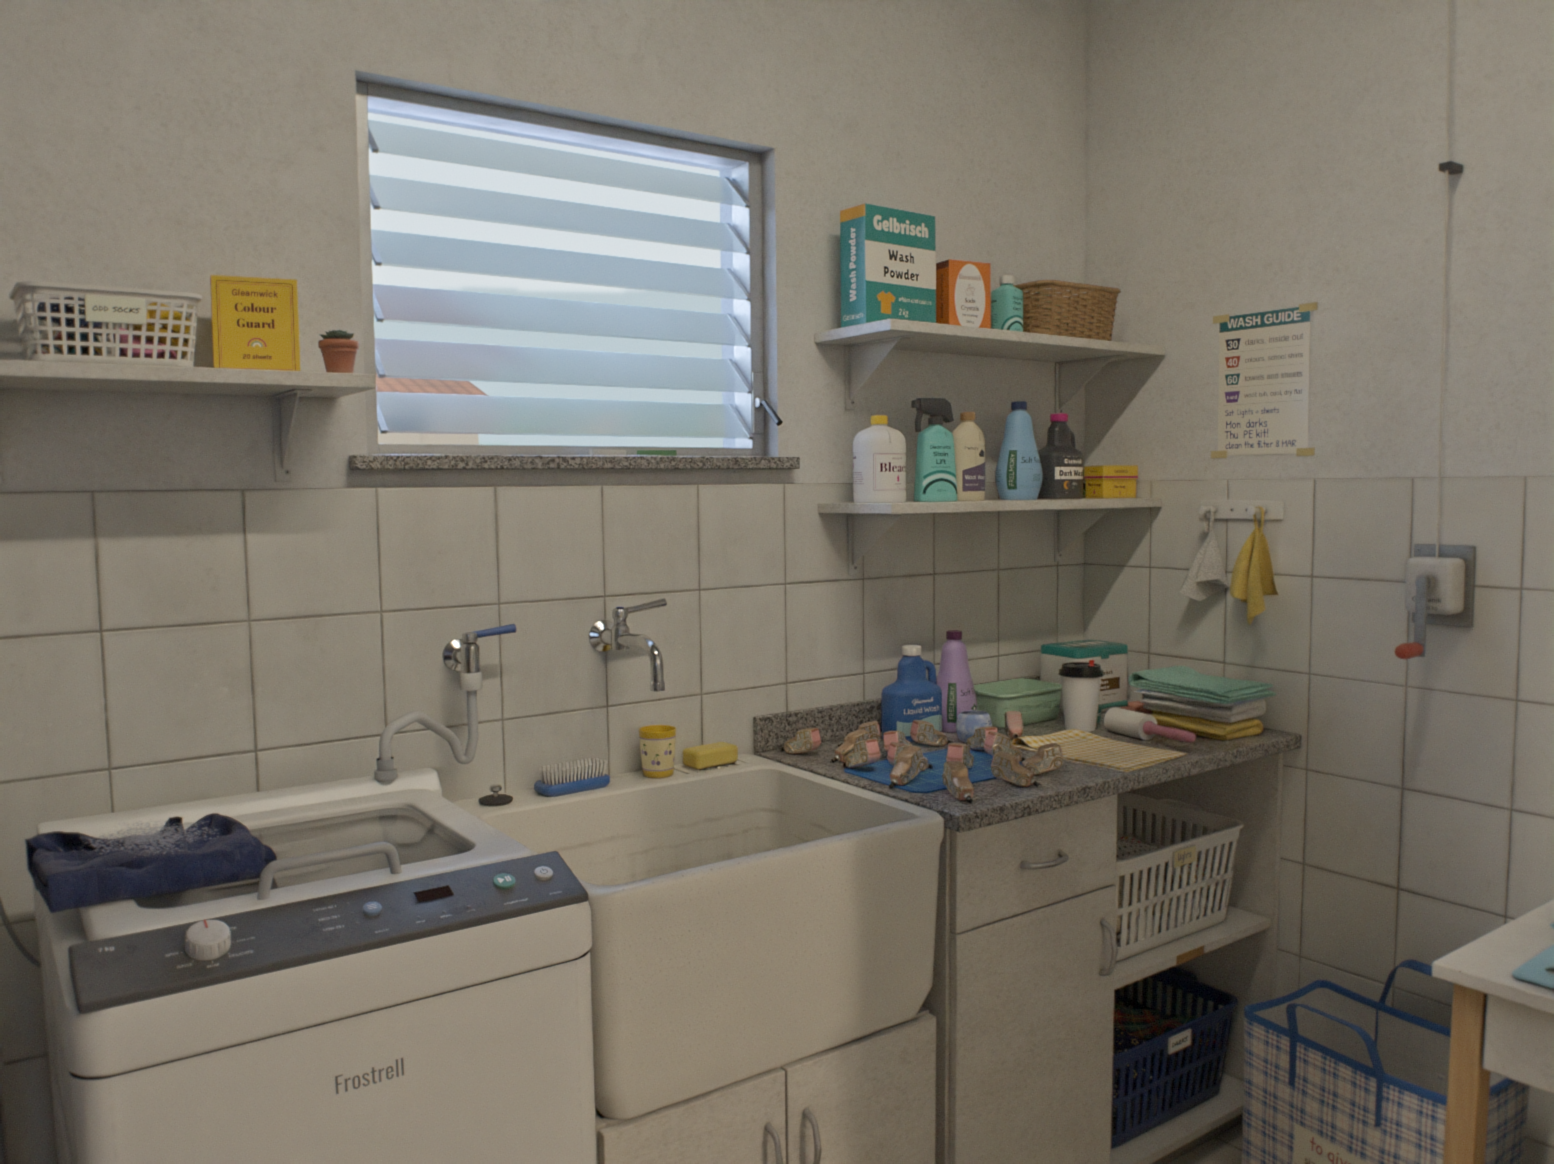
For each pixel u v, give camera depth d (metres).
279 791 1.706
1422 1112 1.908
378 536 1.881
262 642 1.788
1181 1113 2.418
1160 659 2.703
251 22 1.727
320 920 1.269
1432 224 2.155
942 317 2.413
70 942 1.251
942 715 2.471
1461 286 2.120
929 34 2.492
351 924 1.272
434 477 1.934
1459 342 2.129
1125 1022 2.573
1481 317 2.095
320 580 1.833
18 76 1.562
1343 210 2.292
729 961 1.636
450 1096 1.314
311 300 1.804
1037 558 2.773
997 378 2.669
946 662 2.479
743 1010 1.658
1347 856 2.357
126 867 1.304
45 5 1.574
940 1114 1.946
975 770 2.135
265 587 1.786
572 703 2.098
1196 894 2.384
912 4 2.460
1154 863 2.281
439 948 1.296
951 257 2.566
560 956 1.382
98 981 1.126
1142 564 2.728
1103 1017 2.133
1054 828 2.022
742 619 2.298
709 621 2.254
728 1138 1.671
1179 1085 2.445
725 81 2.208
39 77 1.577
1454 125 2.110
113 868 1.284
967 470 2.458
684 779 2.123
